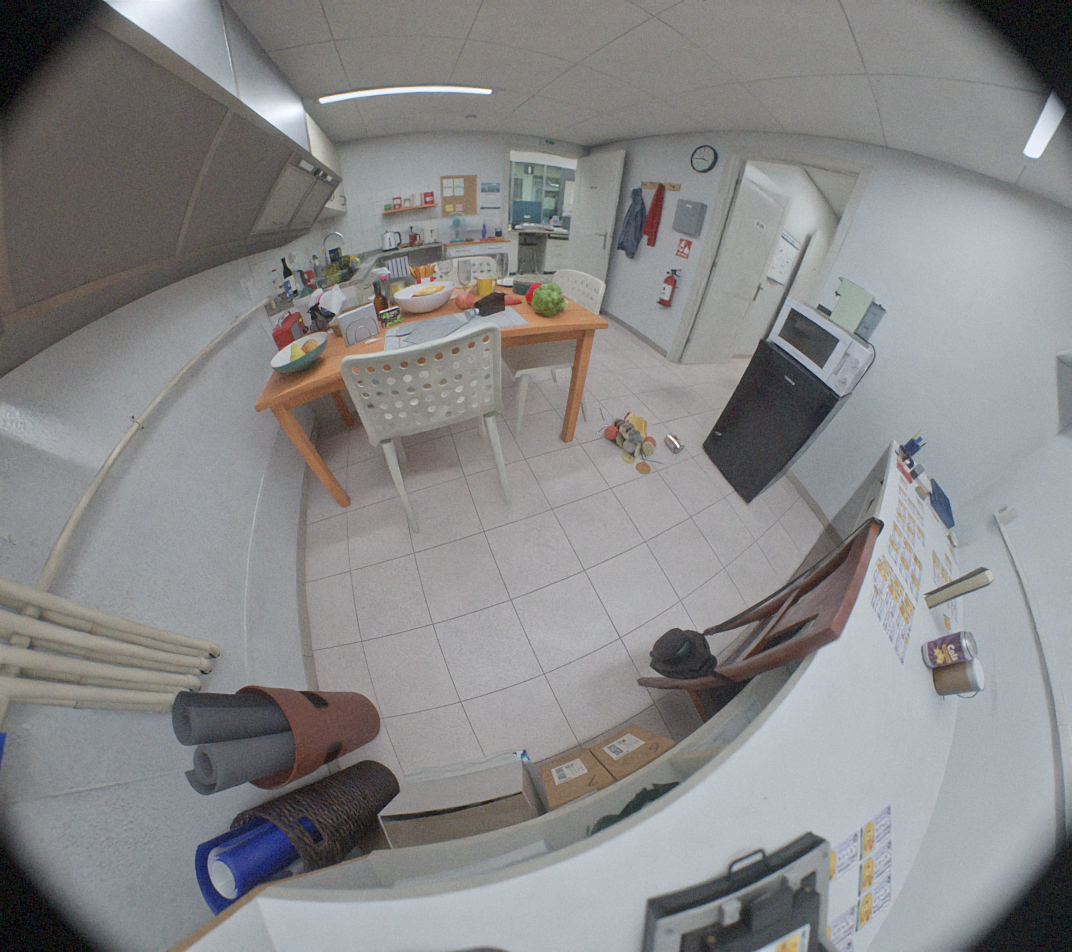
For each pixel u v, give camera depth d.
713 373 2.396
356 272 1.259
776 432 1.073
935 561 0.286
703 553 1.206
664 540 1.250
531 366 1.271
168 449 0.360
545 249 4.004
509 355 1.332
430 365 0.672
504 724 0.746
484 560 1.158
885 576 0.290
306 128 0.465
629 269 2.350
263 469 0.884
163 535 0.307
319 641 0.835
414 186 1.669
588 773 0.495
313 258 1.435
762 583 1.089
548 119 1.126
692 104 0.543
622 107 0.786
